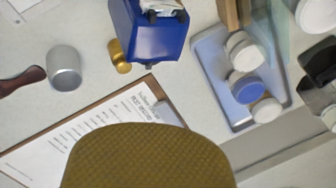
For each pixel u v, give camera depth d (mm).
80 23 554
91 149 245
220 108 741
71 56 559
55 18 537
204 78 671
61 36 560
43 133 680
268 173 1027
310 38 710
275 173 1038
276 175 1048
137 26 436
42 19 532
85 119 684
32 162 724
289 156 1016
